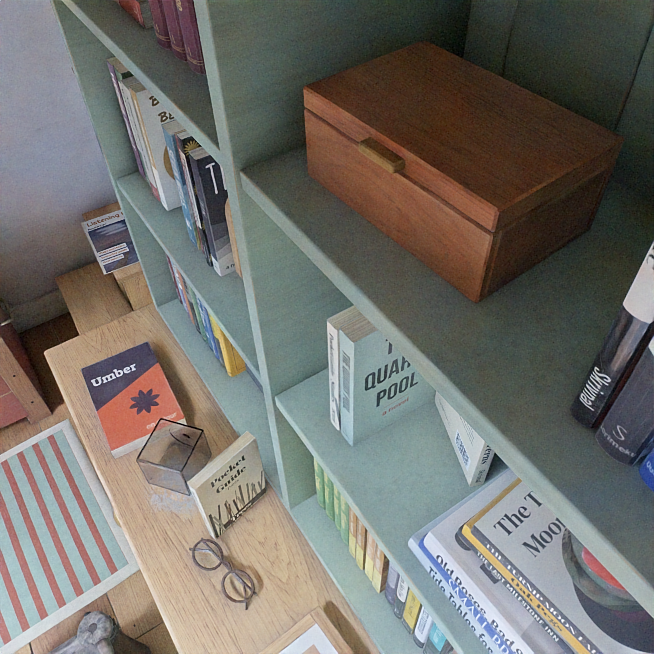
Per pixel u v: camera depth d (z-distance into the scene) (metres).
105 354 1.143
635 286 0.237
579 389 0.317
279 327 0.608
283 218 0.421
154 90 0.555
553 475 0.285
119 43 0.607
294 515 0.902
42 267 2.152
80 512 1.776
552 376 0.323
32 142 1.858
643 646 0.395
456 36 0.494
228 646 0.805
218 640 0.810
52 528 1.745
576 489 0.280
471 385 0.320
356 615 0.823
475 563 0.485
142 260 1.098
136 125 0.832
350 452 0.632
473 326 0.347
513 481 0.494
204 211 0.736
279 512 0.929
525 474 0.296
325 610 0.833
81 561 1.680
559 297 0.361
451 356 0.333
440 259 0.364
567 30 0.419
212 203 0.726
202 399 1.070
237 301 0.780
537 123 0.359
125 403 1.038
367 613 0.808
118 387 1.060
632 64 0.390
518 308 0.356
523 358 0.331
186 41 0.541
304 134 0.471
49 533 1.735
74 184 2.022
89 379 1.074
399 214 0.376
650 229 0.400
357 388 0.562
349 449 0.635
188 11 0.514
